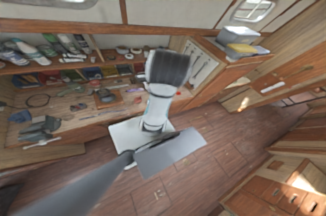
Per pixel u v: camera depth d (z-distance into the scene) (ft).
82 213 0.331
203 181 4.356
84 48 2.602
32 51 1.955
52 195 0.328
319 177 3.964
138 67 4.041
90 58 2.661
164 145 1.151
